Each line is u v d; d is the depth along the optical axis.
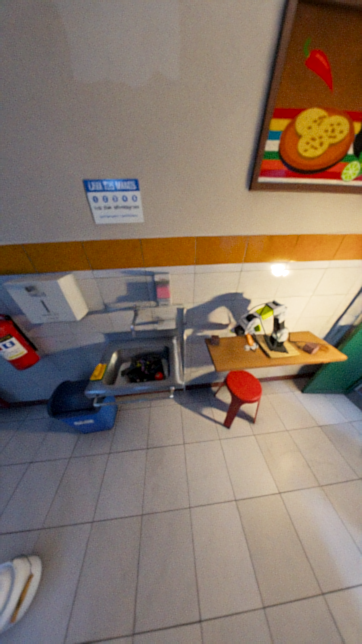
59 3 0.354
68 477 1.019
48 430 1.268
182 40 0.407
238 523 0.845
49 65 0.408
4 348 0.817
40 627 0.616
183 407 1.412
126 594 0.678
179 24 0.391
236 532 0.819
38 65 0.406
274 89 0.465
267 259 0.819
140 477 1.015
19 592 0.610
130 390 0.727
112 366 0.895
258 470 1.032
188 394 1.523
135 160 0.548
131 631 0.611
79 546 0.789
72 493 0.955
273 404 1.417
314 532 0.811
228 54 0.428
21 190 0.562
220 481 0.991
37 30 0.373
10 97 0.433
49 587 0.692
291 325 1.147
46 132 0.484
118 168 0.556
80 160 0.532
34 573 0.687
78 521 0.859
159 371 0.958
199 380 1.483
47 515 0.879
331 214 0.720
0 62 0.395
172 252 0.750
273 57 0.438
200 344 1.174
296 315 1.090
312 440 1.169
